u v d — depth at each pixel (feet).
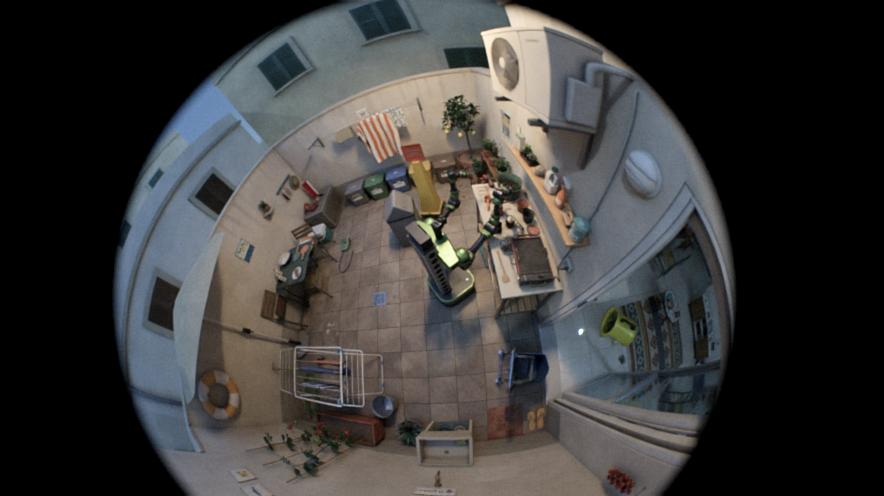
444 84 5.187
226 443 2.503
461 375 6.921
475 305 7.663
